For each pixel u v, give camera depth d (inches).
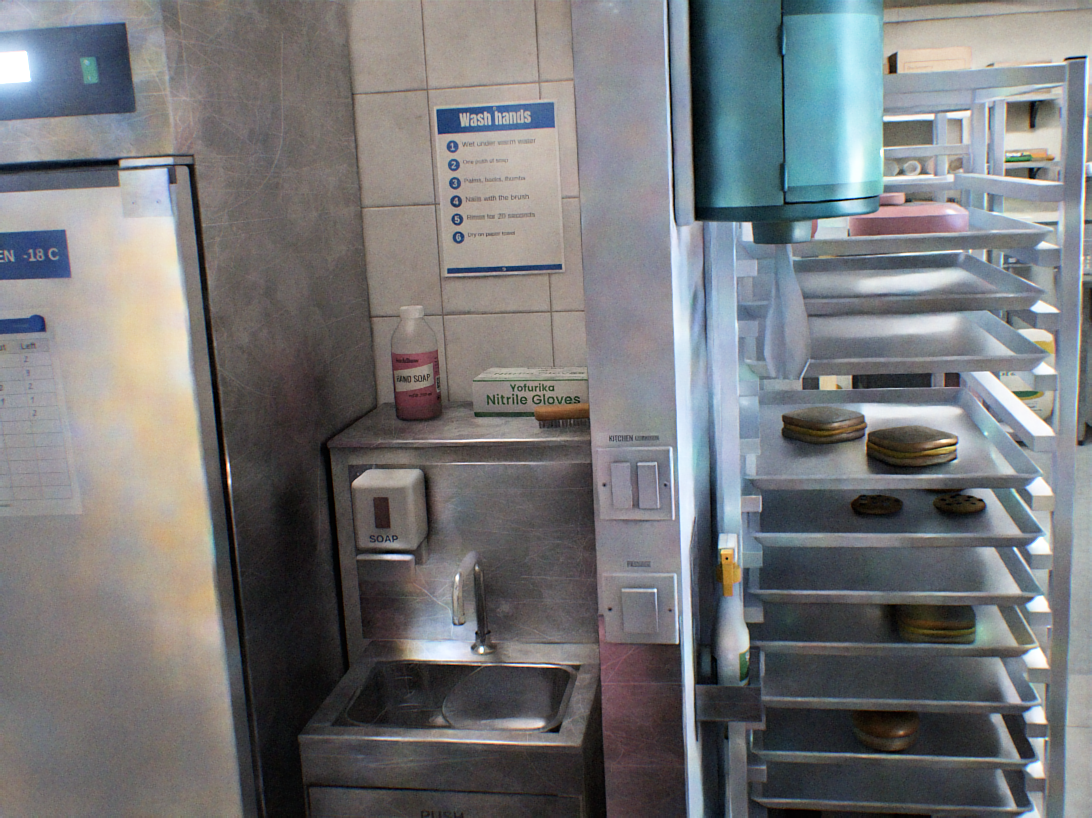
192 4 58.19
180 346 57.54
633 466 52.45
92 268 57.53
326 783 64.79
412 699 73.28
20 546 61.21
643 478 52.18
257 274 65.22
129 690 61.77
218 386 60.36
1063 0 254.15
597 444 52.88
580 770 62.11
